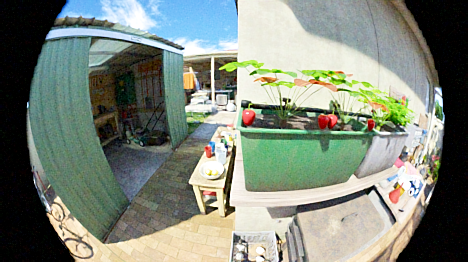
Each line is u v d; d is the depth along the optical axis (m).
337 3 0.259
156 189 1.437
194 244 0.825
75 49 0.299
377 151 0.243
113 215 0.743
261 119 0.386
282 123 0.304
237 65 0.204
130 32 0.988
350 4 0.235
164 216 1.071
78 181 0.431
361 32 0.285
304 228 0.422
